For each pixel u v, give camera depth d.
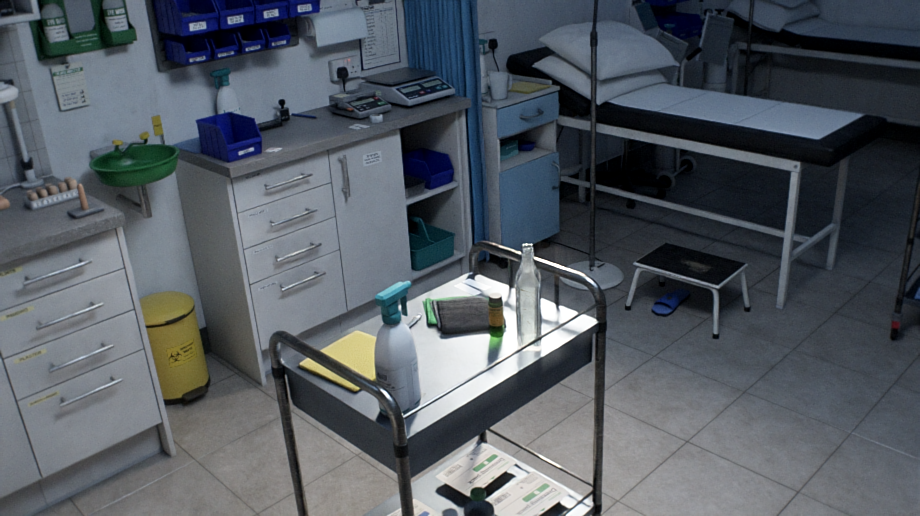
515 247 4.036
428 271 3.742
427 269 3.734
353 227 3.339
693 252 3.598
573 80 3.955
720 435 2.784
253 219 2.996
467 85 3.607
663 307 3.601
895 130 5.660
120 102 2.948
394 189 3.442
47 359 2.430
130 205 2.938
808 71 5.977
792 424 2.814
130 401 2.662
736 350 3.276
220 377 3.297
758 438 2.756
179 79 3.084
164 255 3.228
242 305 3.111
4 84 2.315
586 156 5.023
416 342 1.870
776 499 2.479
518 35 4.326
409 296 3.761
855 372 3.081
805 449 2.687
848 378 3.047
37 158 2.784
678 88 4.132
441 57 3.631
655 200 4.174
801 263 3.966
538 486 2.169
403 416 1.525
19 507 2.546
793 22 5.592
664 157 5.034
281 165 3.021
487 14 4.128
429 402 1.564
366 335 1.891
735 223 3.883
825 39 5.242
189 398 3.087
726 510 2.450
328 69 3.546
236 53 3.034
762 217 4.521
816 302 3.600
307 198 3.142
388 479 2.671
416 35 3.724
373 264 3.468
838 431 2.762
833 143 3.187
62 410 2.503
